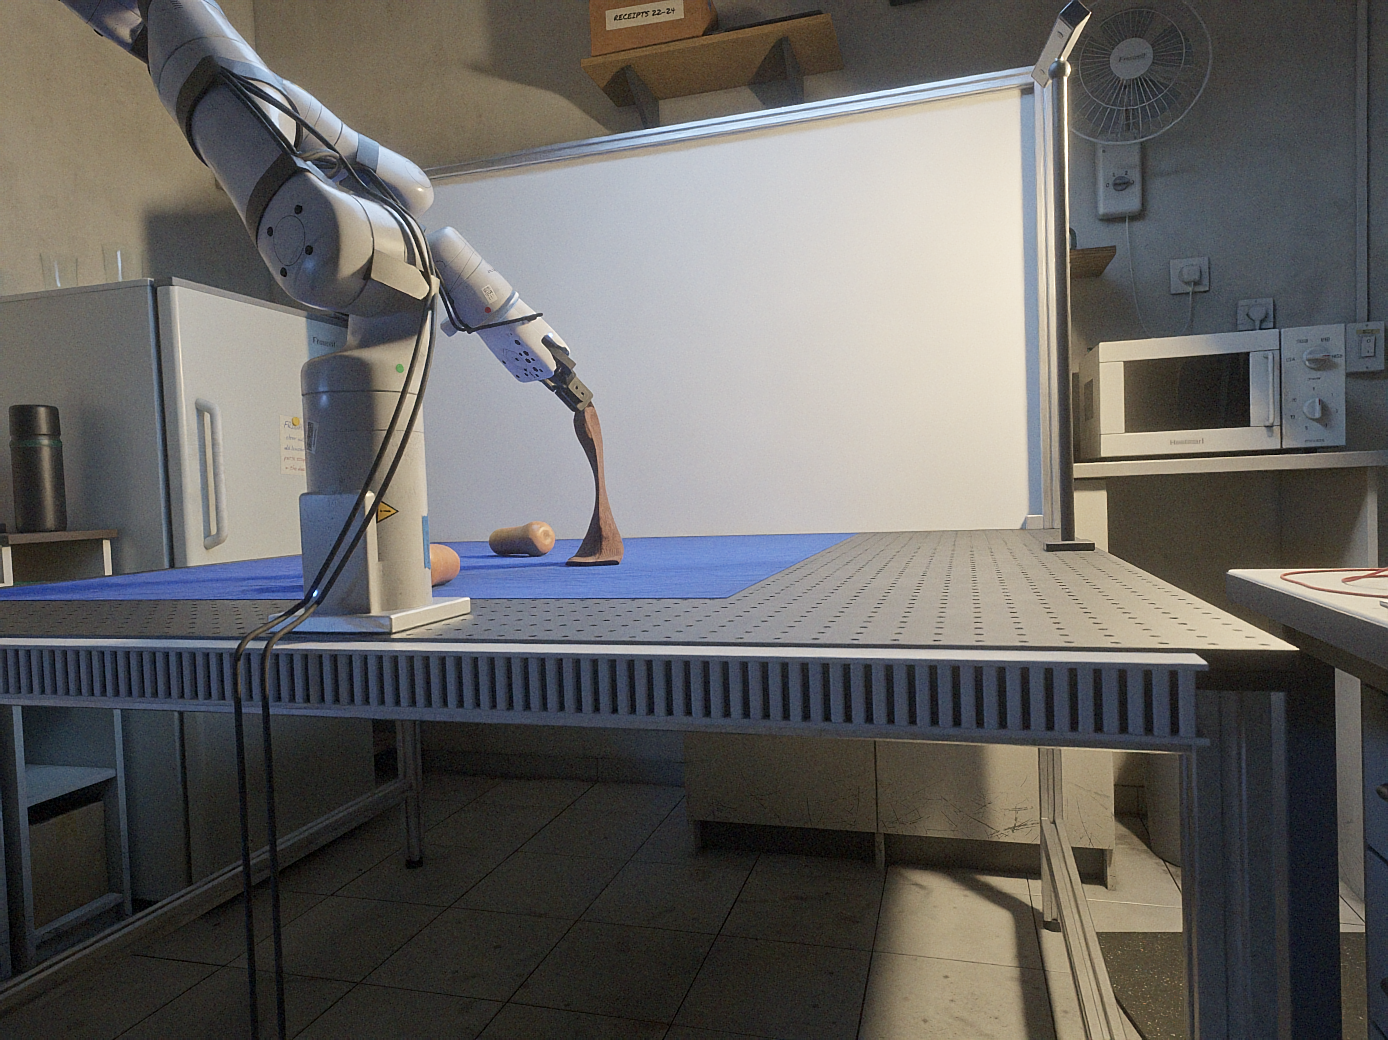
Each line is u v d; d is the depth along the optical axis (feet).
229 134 2.343
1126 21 7.357
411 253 2.361
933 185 5.813
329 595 2.283
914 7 7.804
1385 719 2.380
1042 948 5.476
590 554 4.125
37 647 2.338
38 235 7.337
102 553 6.230
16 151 7.192
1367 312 6.991
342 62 9.398
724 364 6.265
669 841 7.344
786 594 2.710
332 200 2.206
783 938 5.702
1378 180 6.933
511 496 6.787
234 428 6.562
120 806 6.303
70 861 6.071
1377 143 6.924
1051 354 5.567
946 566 3.410
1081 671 1.622
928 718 1.704
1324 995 2.636
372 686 2.057
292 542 7.096
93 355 6.307
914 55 7.822
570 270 6.562
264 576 4.173
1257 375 6.085
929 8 7.770
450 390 6.893
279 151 2.282
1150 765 6.676
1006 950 5.464
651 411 6.436
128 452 6.263
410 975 5.440
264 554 6.809
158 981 5.507
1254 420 6.103
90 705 2.474
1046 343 5.593
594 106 8.655
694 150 6.254
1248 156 7.162
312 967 5.585
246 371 6.687
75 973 4.387
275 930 2.018
